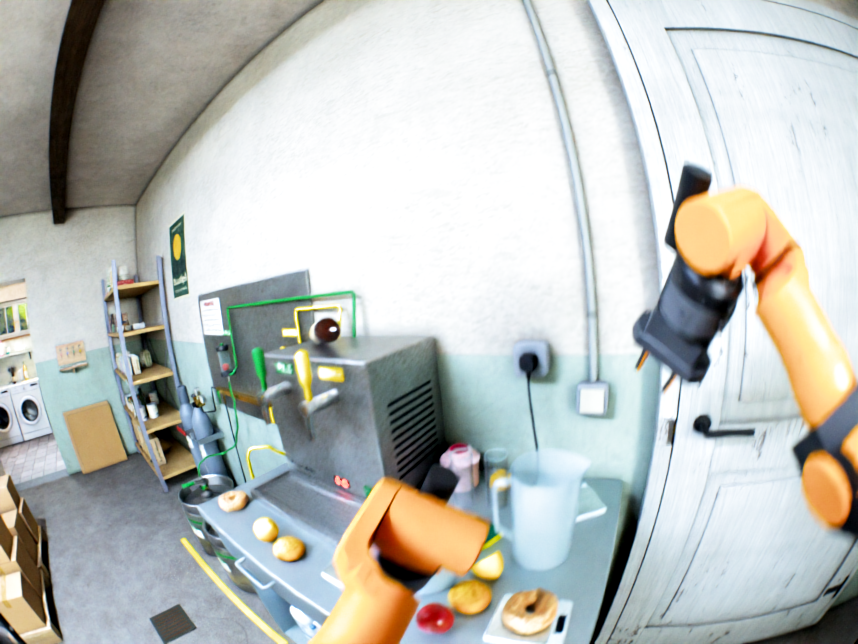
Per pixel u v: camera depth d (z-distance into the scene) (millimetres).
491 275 862
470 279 894
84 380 2253
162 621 808
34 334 1754
